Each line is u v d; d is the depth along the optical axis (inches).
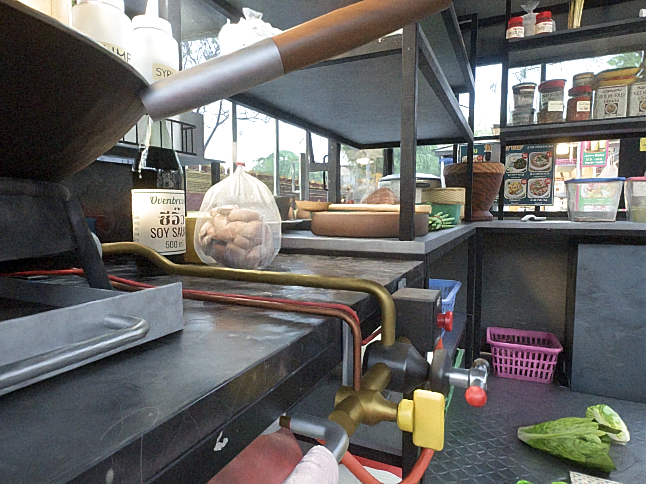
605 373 57.79
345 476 38.14
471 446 45.91
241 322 11.36
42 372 6.00
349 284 14.37
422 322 15.89
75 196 24.47
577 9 61.82
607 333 57.33
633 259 55.43
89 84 9.24
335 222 28.87
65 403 6.69
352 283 14.33
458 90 61.38
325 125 52.98
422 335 15.93
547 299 69.89
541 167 78.94
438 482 39.88
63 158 10.75
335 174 62.52
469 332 63.10
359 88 36.74
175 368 8.14
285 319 11.73
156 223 20.57
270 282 15.85
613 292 56.67
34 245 9.87
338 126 53.62
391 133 58.63
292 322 11.42
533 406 55.21
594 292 57.62
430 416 10.37
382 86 36.15
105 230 26.35
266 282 15.94
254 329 10.76
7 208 9.35
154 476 6.09
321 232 29.93
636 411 53.97
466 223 56.07
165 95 11.25
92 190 25.44
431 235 30.78
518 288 71.68
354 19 12.14
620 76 56.80
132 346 9.01
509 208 214.25
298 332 10.50
